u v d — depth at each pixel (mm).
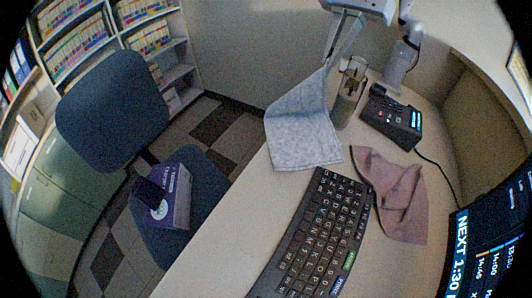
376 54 561
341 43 192
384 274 173
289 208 272
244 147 1261
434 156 318
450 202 221
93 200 684
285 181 304
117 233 766
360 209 243
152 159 624
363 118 391
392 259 187
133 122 428
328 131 348
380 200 252
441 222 199
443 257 141
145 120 465
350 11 157
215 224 254
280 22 703
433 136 368
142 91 407
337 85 508
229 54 1069
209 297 171
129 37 722
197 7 814
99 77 260
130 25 602
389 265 182
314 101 296
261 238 241
